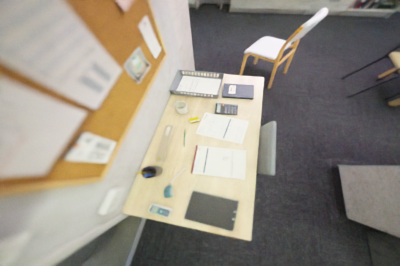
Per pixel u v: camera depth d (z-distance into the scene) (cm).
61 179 34.2
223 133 82.7
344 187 119.8
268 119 164.6
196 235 120.0
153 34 58.1
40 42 24.7
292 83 186.0
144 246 118.4
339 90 177.5
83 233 46.9
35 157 27.8
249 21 251.7
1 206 25.5
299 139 152.3
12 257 28.3
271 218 122.6
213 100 93.4
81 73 32.9
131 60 48.6
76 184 38.0
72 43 29.6
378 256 108.1
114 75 42.1
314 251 111.7
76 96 32.9
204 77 102.2
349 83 181.5
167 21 69.2
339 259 108.9
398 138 147.5
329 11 242.5
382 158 139.6
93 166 43.1
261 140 77.6
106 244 120.3
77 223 43.4
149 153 79.6
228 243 116.5
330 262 108.4
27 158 26.7
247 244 115.7
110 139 47.6
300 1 231.4
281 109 169.6
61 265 75.0
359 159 140.3
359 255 109.4
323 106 168.6
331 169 137.5
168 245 117.9
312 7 236.8
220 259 112.4
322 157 142.9
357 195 108.6
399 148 143.0
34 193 30.1
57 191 34.9
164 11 64.3
